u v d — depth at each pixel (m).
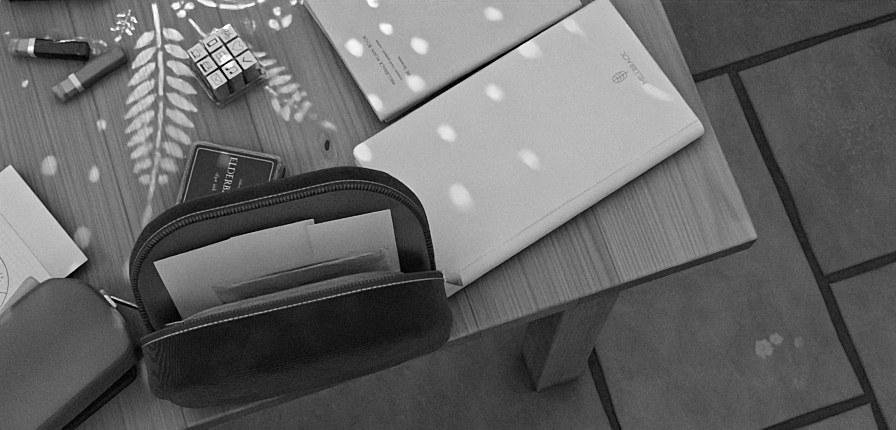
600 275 0.989
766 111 1.815
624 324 1.735
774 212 1.775
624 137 1.000
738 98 1.825
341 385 1.716
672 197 1.006
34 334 0.927
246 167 0.993
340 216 0.913
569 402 1.708
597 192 0.990
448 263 0.974
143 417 0.963
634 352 1.725
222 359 0.826
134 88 1.032
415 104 1.022
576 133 1.001
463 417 1.703
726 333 1.731
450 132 1.001
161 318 0.946
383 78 1.014
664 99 1.008
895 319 1.736
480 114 1.005
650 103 1.007
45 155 1.017
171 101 1.029
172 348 0.838
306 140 1.019
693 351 1.725
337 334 0.831
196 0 1.052
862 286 1.749
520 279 0.989
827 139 1.804
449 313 0.875
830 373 1.717
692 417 1.702
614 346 1.727
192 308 0.938
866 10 1.855
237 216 0.894
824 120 1.811
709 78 1.830
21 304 0.927
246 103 1.028
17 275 0.981
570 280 0.989
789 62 1.834
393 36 1.023
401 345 0.849
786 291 1.746
